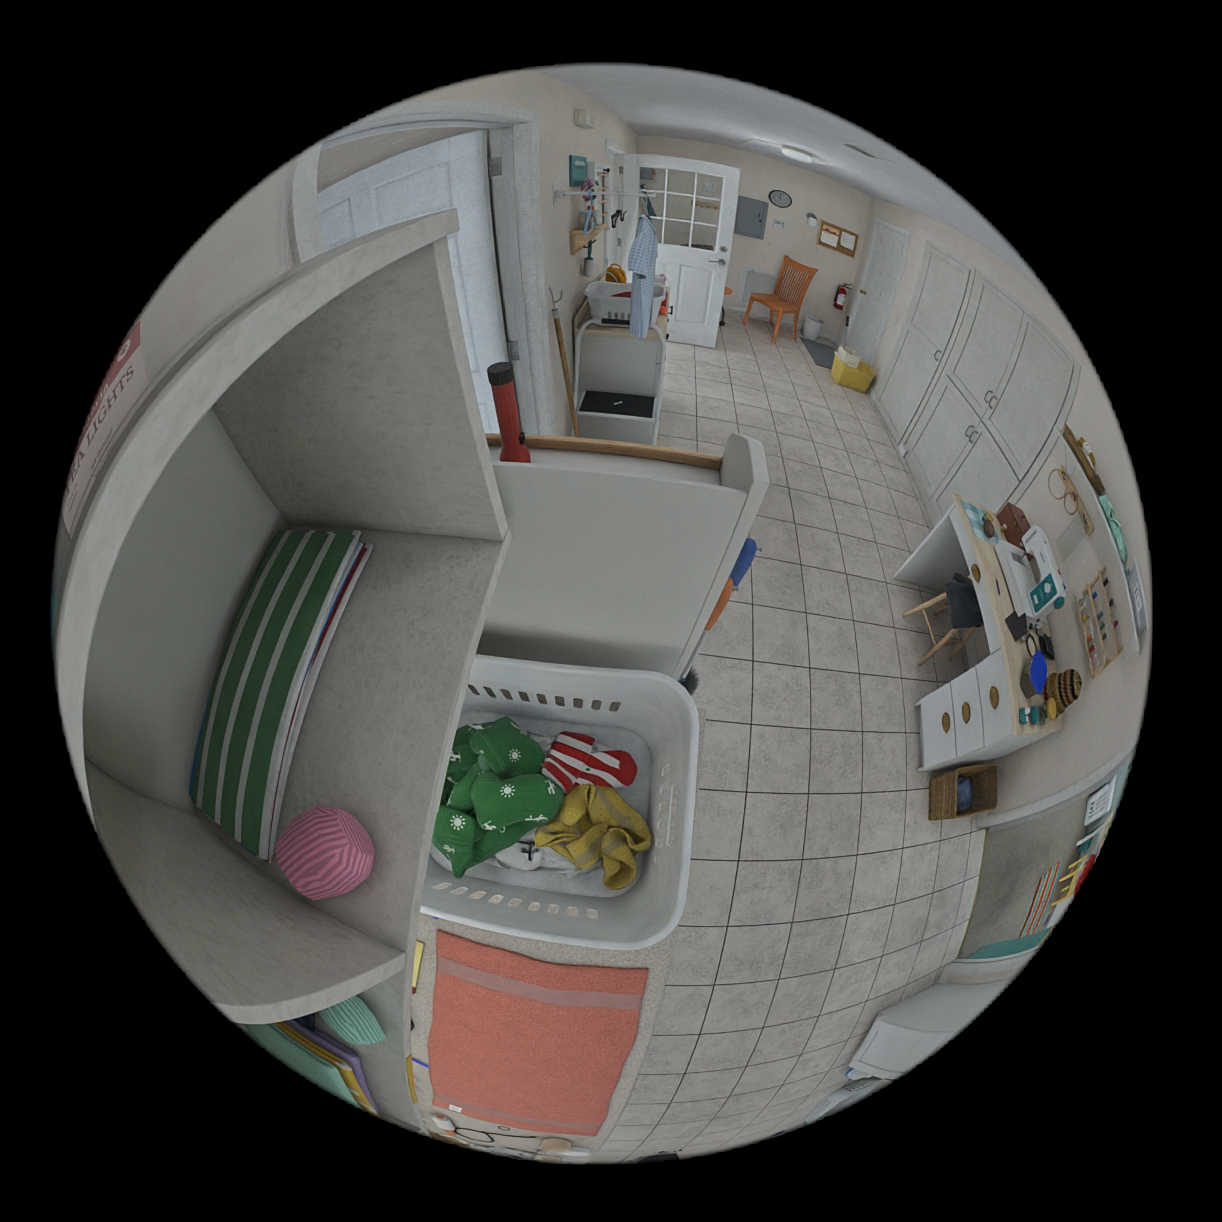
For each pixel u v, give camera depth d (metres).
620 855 0.617
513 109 0.311
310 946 0.149
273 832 0.240
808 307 3.502
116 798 0.085
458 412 0.258
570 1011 0.519
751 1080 0.775
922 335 2.007
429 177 0.596
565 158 0.811
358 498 0.354
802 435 2.680
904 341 2.315
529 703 0.751
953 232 0.803
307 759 0.285
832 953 1.161
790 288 3.156
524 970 0.565
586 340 1.715
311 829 0.203
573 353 1.810
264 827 0.228
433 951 0.572
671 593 0.520
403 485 0.333
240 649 0.306
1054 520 1.038
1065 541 0.937
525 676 0.657
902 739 1.639
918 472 2.456
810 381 3.133
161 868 0.084
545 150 0.646
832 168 1.169
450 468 0.310
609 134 1.105
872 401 3.096
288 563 0.354
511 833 0.617
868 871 1.345
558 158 0.762
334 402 0.247
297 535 0.373
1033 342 0.711
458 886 0.580
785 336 3.651
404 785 0.283
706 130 1.185
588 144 0.926
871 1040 0.671
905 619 1.959
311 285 0.078
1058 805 0.749
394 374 0.228
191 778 0.240
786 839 1.463
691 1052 0.953
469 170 0.601
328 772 0.282
